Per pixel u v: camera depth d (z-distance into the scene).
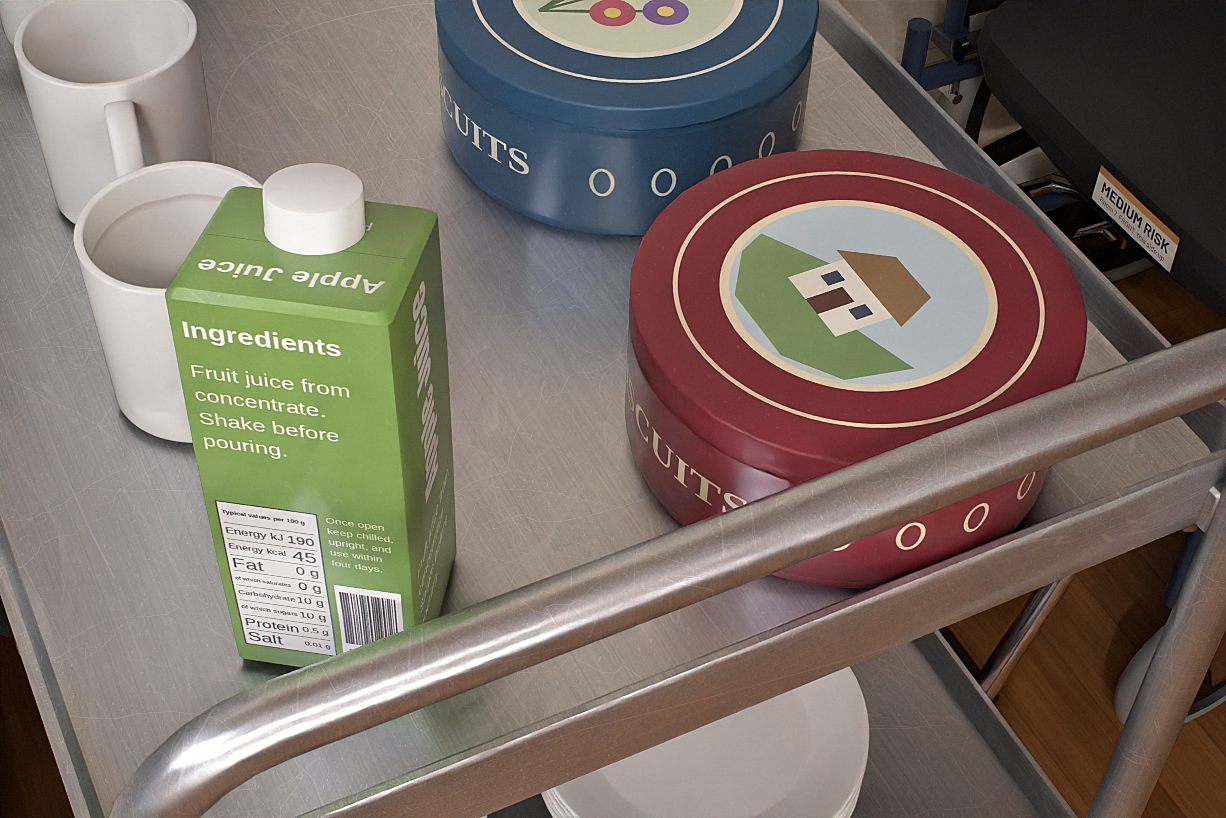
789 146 0.908
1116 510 0.758
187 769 0.554
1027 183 1.848
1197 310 2.121
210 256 0.589
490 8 0.878
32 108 0.840
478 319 0.849
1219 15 1.591
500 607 0.586
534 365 0.830
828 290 0.751
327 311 0.570
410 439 0.621
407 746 0.692
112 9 0.872
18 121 0.938
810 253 0.766
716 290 0.749
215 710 0.561
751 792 1.021
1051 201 1.888
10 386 0.812
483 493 0.778
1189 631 0.830
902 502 0.628
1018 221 0.784
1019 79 1.543
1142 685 0.883
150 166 0.774
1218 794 1.682
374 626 0.684
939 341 0.732
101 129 0.827
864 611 0.719
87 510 0.765
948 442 0.639
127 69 0.896
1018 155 1.905
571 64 0.850
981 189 0.798
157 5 0.866
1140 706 0.886
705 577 0.604
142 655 0.717
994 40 1.566
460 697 0.708
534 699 0.708
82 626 0.725
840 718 1.048
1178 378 0.666
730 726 1.050
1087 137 1.486
